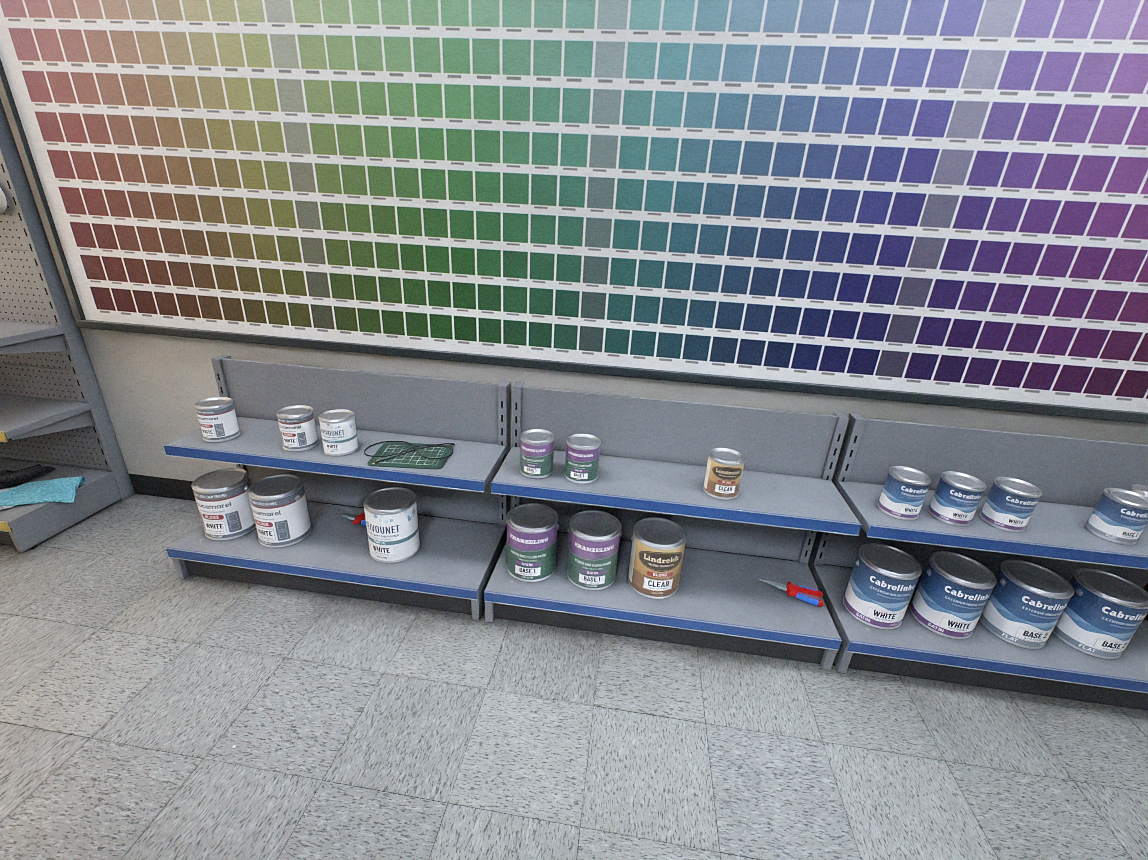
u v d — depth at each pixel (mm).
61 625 1569
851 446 1628
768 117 1385
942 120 1337
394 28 1421
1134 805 1238
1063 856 1128
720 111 1394
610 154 1470
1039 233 1405
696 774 1252
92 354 2007
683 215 1506
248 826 1100
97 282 1849
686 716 1395
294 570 1672
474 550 1788
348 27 1435
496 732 1324
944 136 1349
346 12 1421
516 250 1609
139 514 2116
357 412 1833
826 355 1607
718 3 1305
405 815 1135
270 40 1473
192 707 1344
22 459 2199
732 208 1482
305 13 1436
